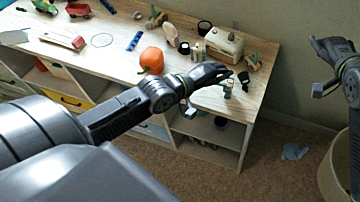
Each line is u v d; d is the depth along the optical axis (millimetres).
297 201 1244
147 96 517
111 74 787
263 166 1318
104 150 133
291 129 1468
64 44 811
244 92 823
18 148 160
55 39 816
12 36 780
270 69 896
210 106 775
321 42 537
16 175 140
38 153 166
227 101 794
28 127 169
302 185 1292
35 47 802
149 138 1246
